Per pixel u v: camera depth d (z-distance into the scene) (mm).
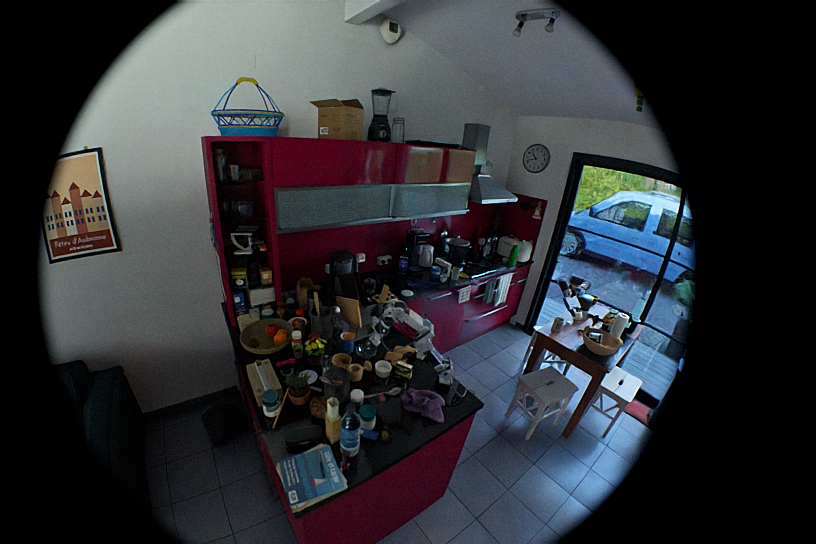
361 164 1891
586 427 2208
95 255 1538
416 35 2086
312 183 1761
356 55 1930
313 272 2423
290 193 1964
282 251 2203
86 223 1445
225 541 1384
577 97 2184
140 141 1468
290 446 1102
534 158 3021
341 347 1642
